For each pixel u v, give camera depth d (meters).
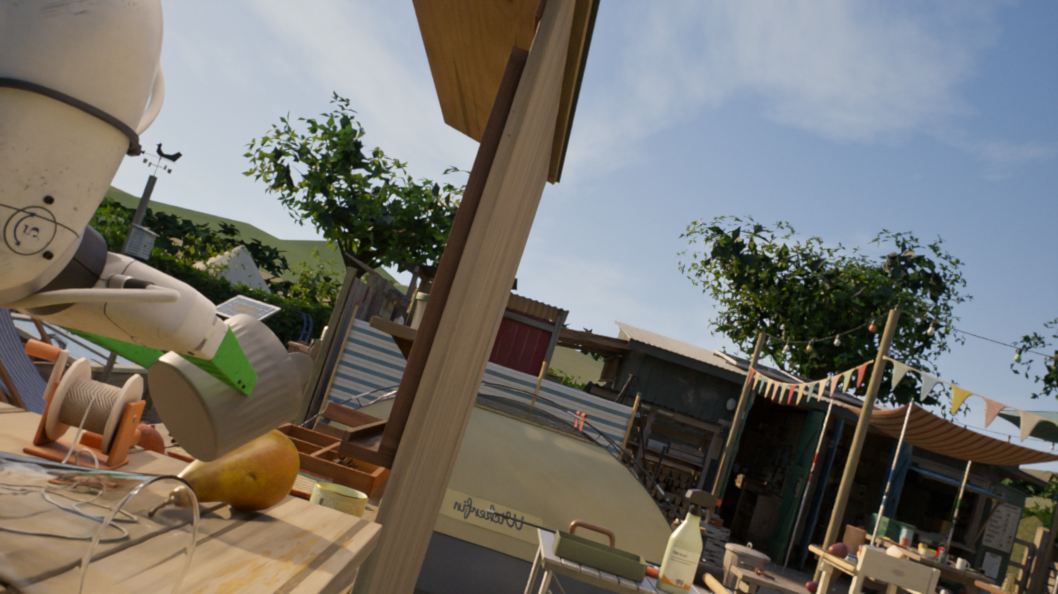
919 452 11.833
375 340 6.908
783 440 13.078
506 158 1.060
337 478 1.801
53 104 0.401
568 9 1.195
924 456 11.829
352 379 6.880
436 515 2.193
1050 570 14.499
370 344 6.907
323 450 1.975
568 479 4.110
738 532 13.112
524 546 3.933
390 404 4.156
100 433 0.801
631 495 4.101
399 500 1.025
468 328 1.243
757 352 10.237
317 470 1.800
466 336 1.254
